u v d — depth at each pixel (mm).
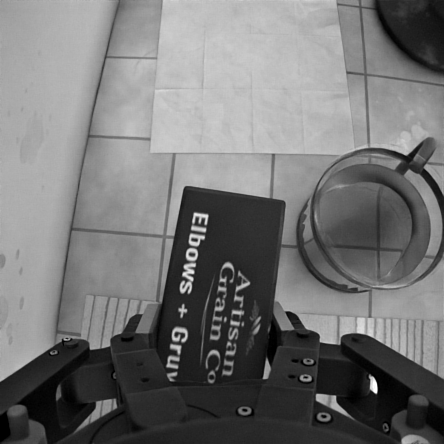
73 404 123
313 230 280
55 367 111
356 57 420
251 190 384
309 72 414
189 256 157
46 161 315
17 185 272
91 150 396
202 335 150
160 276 366
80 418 120
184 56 419
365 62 419
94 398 125
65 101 338
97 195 384
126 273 367
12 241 271
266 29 428
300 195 383
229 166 390
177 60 418
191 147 394
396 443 78
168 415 77
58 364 113
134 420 75
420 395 93
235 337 150
